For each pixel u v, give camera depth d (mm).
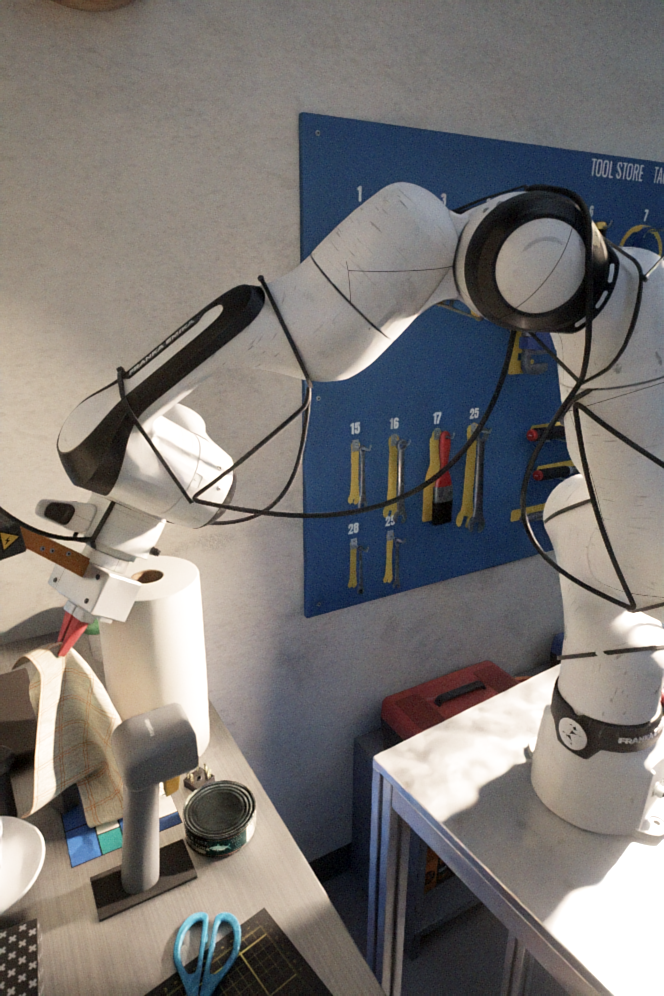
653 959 599
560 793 753
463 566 1642
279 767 1557
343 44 1116
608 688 689
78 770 762
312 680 1525
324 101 1129
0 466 1045
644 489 590
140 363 591
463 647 1767
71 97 944
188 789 816
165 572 820
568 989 619
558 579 1890
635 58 1446
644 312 541
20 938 595
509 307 496
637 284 536
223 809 749
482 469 1518
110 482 596
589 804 733
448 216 543
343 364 581
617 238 1563
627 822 726
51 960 614
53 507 699
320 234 1180
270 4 1040
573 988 613
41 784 718
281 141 1113
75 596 697
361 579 1436
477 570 1674
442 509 1485
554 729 765
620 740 699
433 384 1416
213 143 1059
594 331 554
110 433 573
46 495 1095
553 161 1396
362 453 1337
